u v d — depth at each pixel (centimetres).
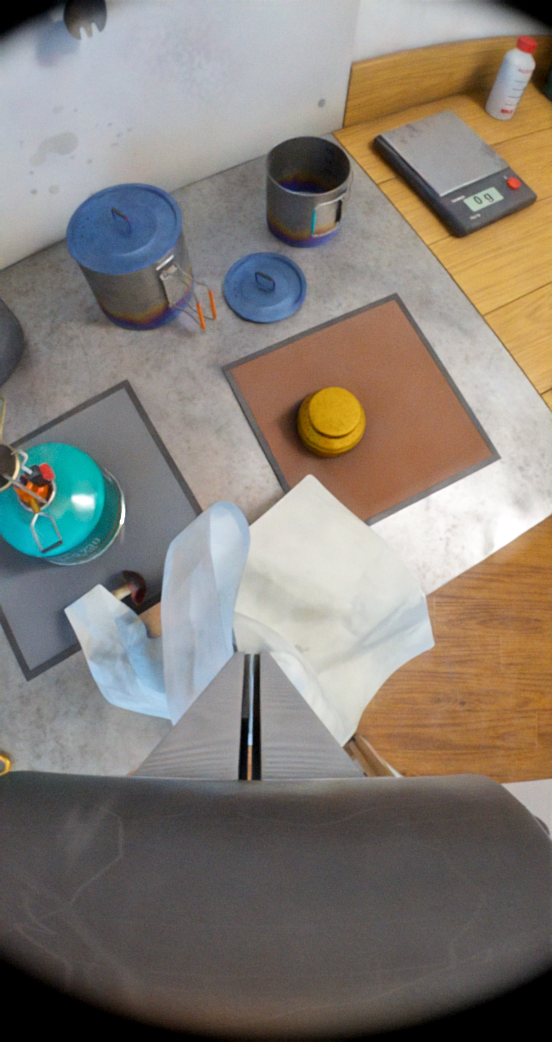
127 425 49.9
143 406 50.8
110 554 46.5
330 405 46.3
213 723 11.1
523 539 135.1
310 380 51.8
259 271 52.6
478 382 52.6
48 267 55.1
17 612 44.9
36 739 42.2
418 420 50.9
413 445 50.2
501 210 56.6
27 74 36.8
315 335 53.2
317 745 10.5
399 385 51.9
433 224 58.1
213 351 52.6
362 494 48.7
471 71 61.5
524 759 120.1
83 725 42.7
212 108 50.4
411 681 124.8
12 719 42.6
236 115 52.8
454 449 50.2
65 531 39.9
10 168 44.5
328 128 61.1
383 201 58.8
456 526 48.4
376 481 49.1
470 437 50.6
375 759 96.8
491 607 130.1
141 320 51.1
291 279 55.1
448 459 49.9
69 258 55.4
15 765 41.6
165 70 43.6
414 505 48.8
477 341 53.9
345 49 50.6
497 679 125.3
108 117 45.3
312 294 54.8
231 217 57.4
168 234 45.2
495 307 55.2
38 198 49.4
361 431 47.5
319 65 51.3
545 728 122.2
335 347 52.8
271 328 53.5
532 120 64.6
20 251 54.2
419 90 61.3
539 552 134.3
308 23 45.4
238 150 57.6
